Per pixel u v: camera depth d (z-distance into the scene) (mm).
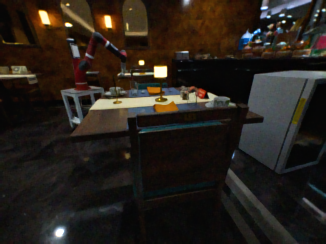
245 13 3799
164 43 3691
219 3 3609
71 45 1844
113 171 1492
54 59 3417
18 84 3483
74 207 1162
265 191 1262
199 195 744
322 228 1027
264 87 1408
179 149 578
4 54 3254
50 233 1012
